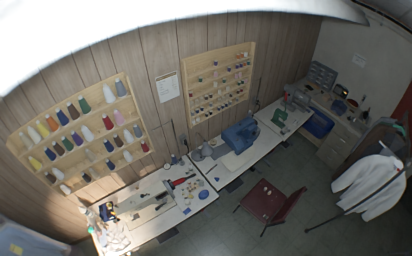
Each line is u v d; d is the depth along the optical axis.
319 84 2.353
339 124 1.901
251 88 1.792
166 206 1.296
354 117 1.852
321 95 2.212
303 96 1.925
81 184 1.015
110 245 0.982
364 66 1.714
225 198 2.081
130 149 1.219
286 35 1.617
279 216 1.245
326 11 0.255
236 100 1.675
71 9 0.071
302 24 1.683
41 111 0.625
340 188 1.169
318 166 2.351
